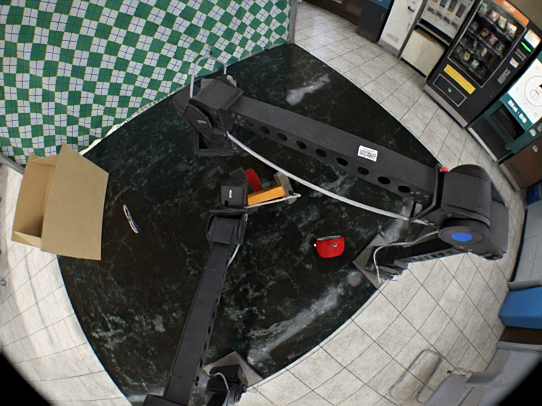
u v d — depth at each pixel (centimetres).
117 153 75.7
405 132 86.6
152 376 28.8
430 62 229.8
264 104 26.4
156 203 65.6
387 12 240.7
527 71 86.8
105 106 71.9
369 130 86.1
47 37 32.7
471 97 170.5
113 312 40.5
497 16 98.6
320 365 84.1
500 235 12.4
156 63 77.6
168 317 44.2
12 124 33.8
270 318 47.4
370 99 97.0
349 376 75.6
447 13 168.3
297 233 62.8
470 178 14.4
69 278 42.3
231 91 27.3
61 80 47.4
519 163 134.1
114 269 49.9
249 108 26.3
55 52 39.0
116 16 49.0
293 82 100.7
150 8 57.1
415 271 120.3
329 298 50.9
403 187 20.0
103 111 73.8
